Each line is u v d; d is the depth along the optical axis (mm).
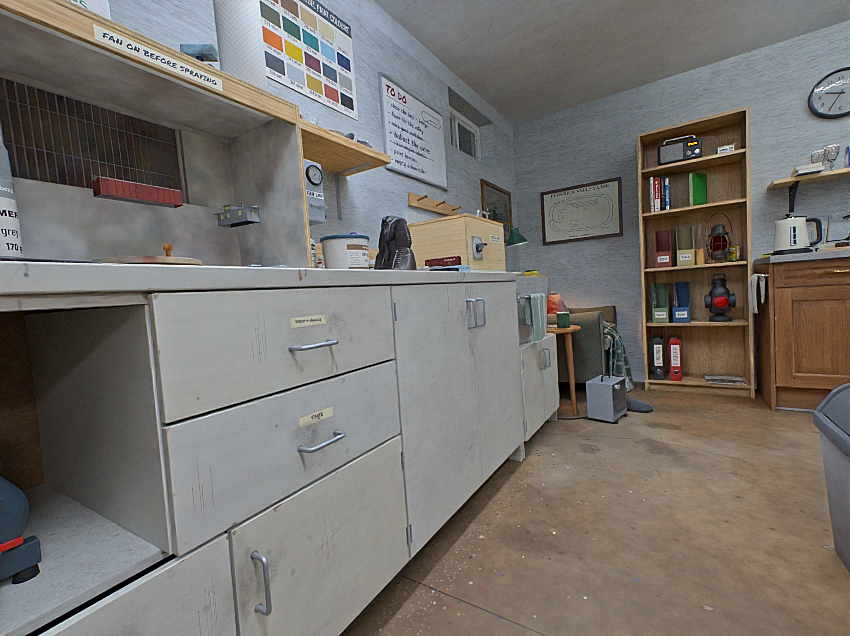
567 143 3379
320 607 830
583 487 1622
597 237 3295
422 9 2080
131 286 559
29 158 787
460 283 1423
